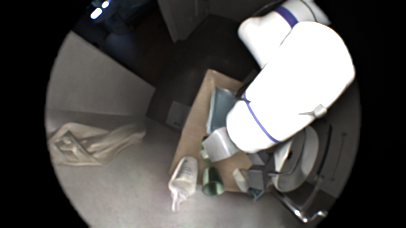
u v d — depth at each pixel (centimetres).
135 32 119.3
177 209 10.3
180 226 9.9
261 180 10.2
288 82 5.3
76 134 7.9
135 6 70.6
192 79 113.7
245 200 24.7
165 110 112.2
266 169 10.9
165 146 56.1
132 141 32.7
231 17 116.2
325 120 39.7
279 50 5.8
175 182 16.5
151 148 44.5
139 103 90.9
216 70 114.3
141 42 117.2
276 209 15.8
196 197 23.2
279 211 14.0
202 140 28.5
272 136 8.3
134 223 5.5
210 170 28.2
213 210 18.3
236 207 20.4
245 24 12.7
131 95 72.9
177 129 111.4
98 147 14.0
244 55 115.6
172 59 114.9
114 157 20.7
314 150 21.3
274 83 6.7
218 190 23.0
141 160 30.1
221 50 115.7
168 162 39.6
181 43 116.2
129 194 12.3
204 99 32.2
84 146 8.7
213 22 118.9
